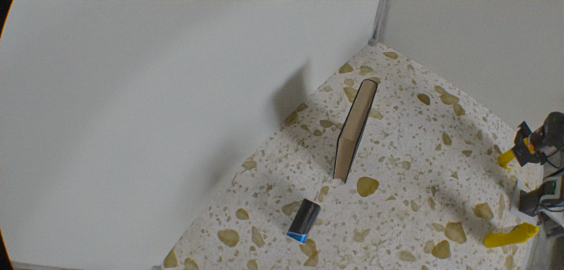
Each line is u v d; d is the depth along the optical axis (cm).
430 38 74.8
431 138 68.8
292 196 55.7
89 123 14.6
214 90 35.8
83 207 15.4
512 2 44.0
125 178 23.5
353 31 71.6
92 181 16.8
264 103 53.0
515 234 40.2
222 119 42.0
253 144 58.7
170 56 23.4
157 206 33.2
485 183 62.0
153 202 31.8
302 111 69.3
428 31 73.1
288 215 53.0
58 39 6.8
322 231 51.9
